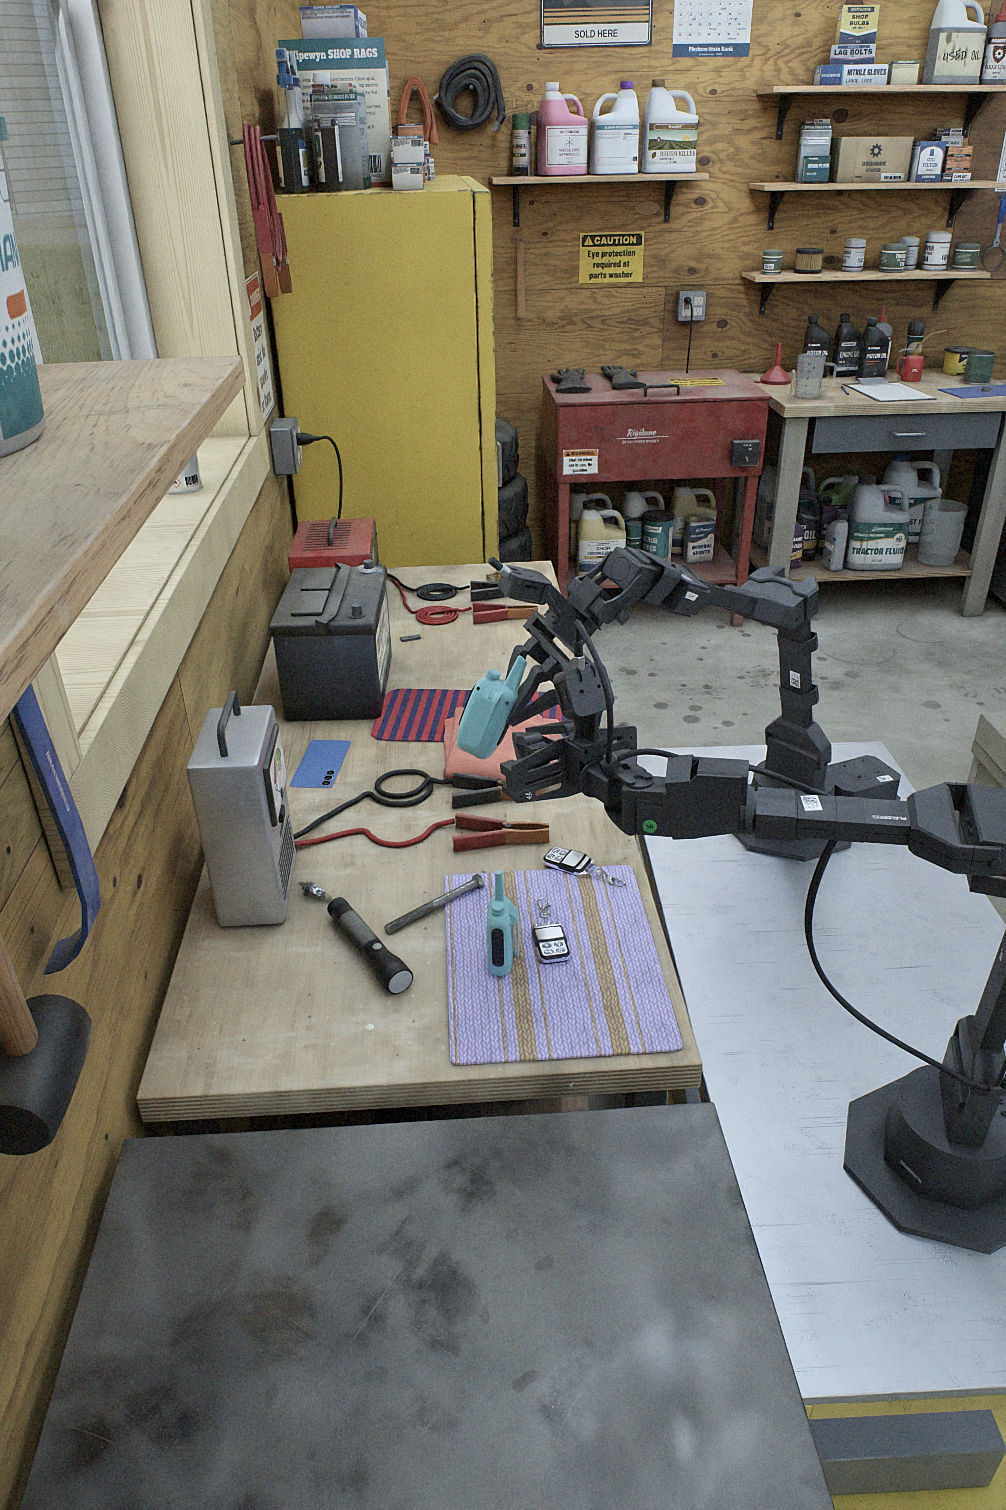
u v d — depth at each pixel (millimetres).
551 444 3897
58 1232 892
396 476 2486
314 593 1764
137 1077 1134
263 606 2079
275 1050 1134
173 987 1222
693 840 1596
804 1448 774
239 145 2040
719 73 3670
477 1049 1124
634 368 4193
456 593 2241
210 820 1220
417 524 2551
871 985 1317
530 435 4310
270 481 2239
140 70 1684
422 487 2504
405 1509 745
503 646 2013
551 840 1460
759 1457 770
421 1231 941
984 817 863
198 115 1723
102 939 1048
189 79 1695
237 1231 945
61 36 1593
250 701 1895
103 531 387
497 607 2134
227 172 1812
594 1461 771
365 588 1799
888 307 4126
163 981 1254
